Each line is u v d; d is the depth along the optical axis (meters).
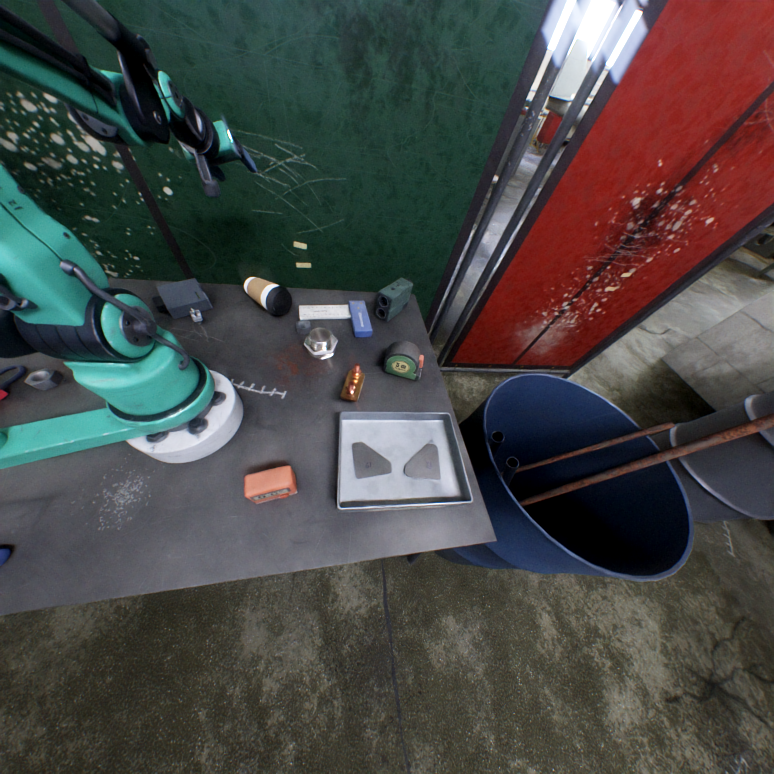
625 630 0.949
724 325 1.717
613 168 0.641
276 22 0.412
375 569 0.951
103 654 0.738
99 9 0.174
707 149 0.624
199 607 0.824
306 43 0.432
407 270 0.813
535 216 0.721
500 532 0.558
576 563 0.450
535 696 0.812
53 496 0.313
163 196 0.582
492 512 0.551
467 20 0.432
